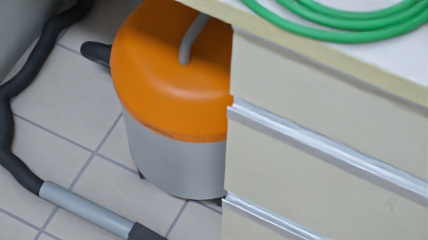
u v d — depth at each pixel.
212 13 1.017
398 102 1.036
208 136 1.546
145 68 1.536
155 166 1.697
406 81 0.949
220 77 1.527
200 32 1.570
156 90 1.524
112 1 2.082
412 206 1.180
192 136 1.546
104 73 1.980
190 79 1.523
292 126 1.202
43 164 1.861
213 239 1.784
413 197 1.156
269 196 1.337
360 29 0.969
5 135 1.858
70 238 1.778
